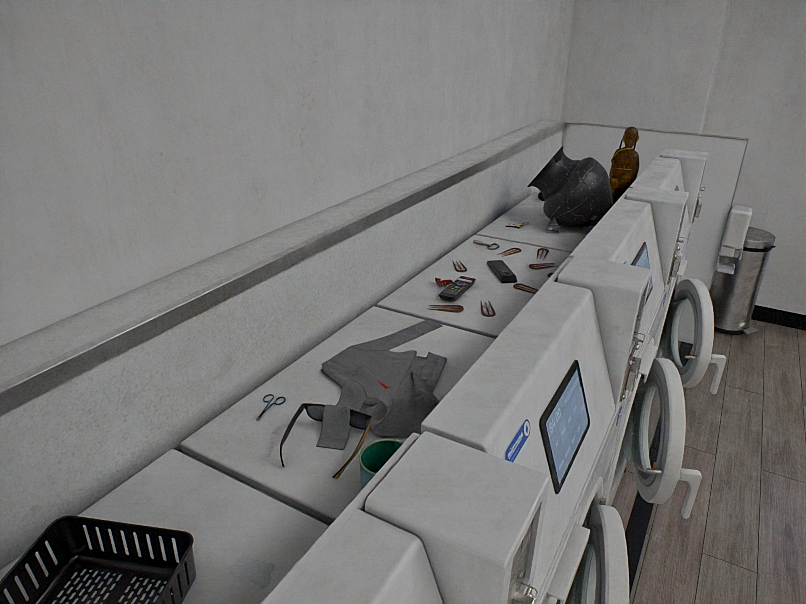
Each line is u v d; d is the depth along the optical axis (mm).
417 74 1836
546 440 866
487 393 810
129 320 986
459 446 691
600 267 1195
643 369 1399
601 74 3164
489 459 670
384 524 598
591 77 3196
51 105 893
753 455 2496
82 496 954
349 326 1511
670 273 1740
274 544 880
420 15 1771
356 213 1537
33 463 865
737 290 3348
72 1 883
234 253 1272
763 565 1982
